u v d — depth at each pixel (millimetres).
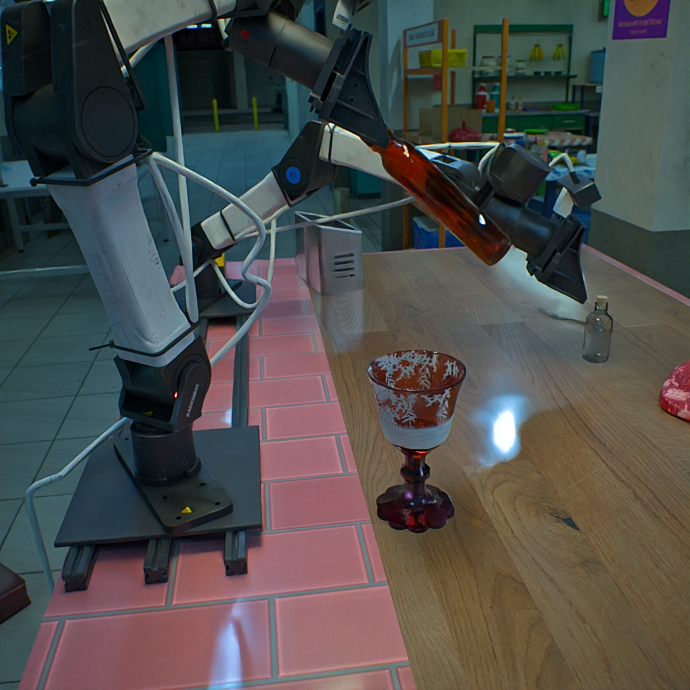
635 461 755
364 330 1166
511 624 539
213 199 7629
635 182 1599
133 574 610
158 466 673
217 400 936
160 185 579
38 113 509
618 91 1632
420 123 4016
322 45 707
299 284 1434
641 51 1517
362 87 721
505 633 530
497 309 1244
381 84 4484
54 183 541
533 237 936
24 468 2435
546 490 710
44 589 1842
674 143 1477
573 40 7383
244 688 491
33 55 513
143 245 598
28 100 518
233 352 1096
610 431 819
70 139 501
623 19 1574
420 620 547
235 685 494
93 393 3009
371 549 634
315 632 540
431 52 3777
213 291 1254
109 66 506
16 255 5505
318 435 838
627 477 726
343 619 553
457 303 1283
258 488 689
